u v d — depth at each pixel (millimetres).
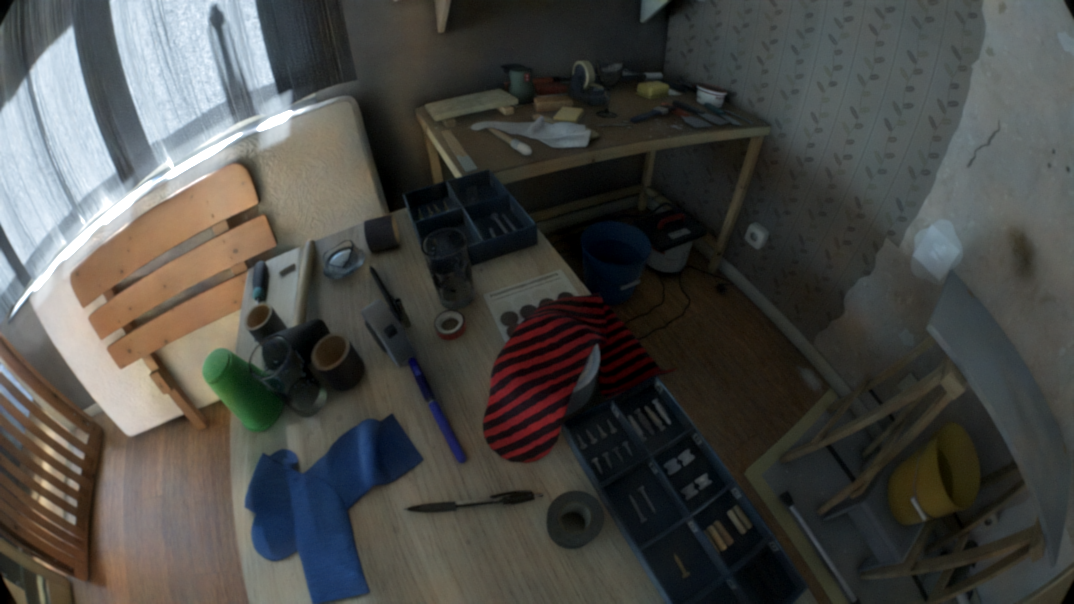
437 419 379
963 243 534
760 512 886
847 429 713
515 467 356
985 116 331
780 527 840
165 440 973
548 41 1153
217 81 666
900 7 415
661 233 1465
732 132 993
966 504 379
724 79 1168
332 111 867
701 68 1242
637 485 334
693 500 317
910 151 621
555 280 537
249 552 259
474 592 266
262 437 361
